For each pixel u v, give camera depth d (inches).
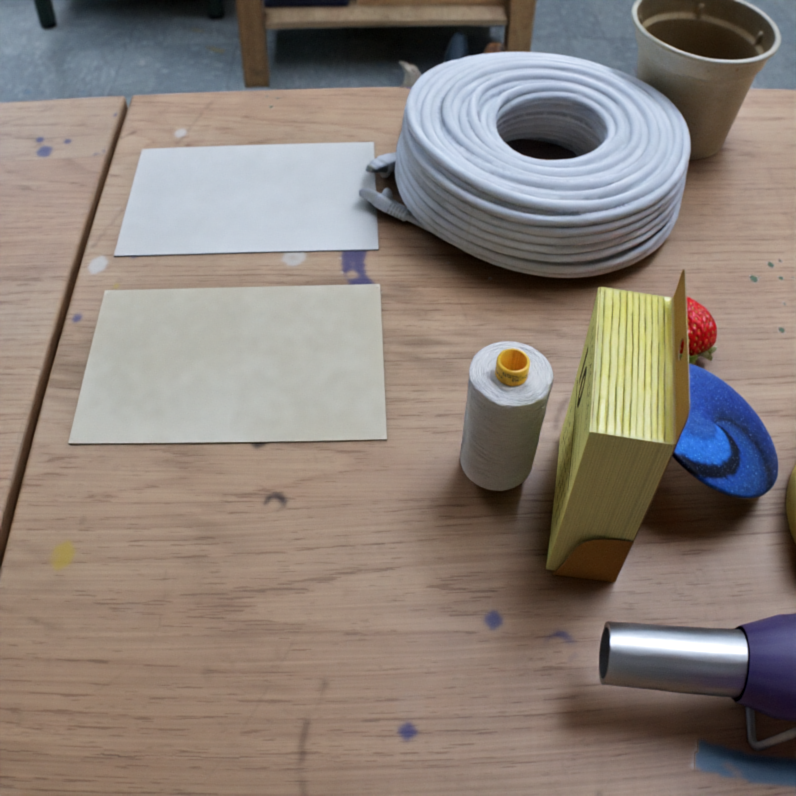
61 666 13.30
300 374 17.40
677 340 12.43
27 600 14.08
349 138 22.83
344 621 13.89
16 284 19.26
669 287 19.01
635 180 18.13
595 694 12.96
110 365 17.58
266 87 87.36
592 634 13.65
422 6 84.36
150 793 11.96
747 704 11.59
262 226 20.43
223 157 22.28
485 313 18.53
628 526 13.02
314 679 13.22
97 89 87.88
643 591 14.14
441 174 18.55
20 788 11.93
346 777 12.17
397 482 15.71
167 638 13.67
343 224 20.45
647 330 12.81
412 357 17.72
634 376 12.22
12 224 20.69
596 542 13.36
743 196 21.18
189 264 19.64
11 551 14.71
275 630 13.79
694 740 12.37
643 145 19.06
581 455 12.10
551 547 14.18
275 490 15.61
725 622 13.68
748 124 23.33
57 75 90.05
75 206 21.10
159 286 19.17
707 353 16.92
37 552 14.71
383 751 12.43
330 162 22.07
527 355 13.70
